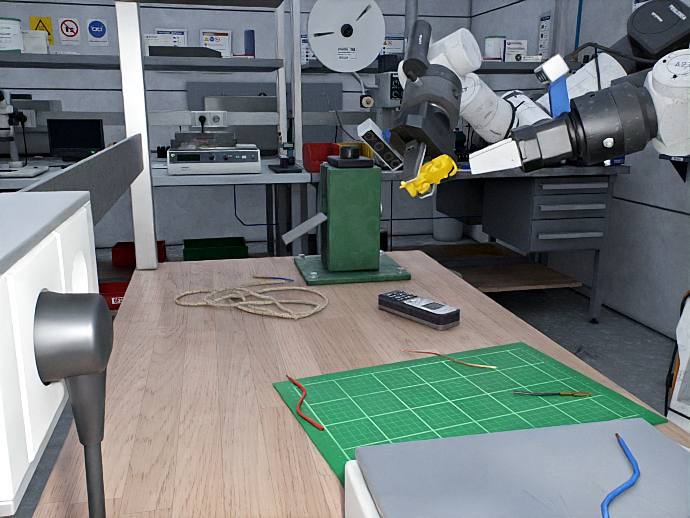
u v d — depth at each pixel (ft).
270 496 1.800
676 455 1.406
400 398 2.368
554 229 11.093
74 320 0.820
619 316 12.183
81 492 1.825
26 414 0.763
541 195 10.898
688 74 2.426
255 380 2.542
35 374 0.800
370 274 3.953
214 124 11.460
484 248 14.798
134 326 3.154
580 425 1.529
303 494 1.809
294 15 11.445
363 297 3.620
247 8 17.133
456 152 11.735
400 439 2.082
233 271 4.173
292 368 2.656
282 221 12.126
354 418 2.218
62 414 8.368
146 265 4.200
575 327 11.580
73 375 0.848
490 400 2.355
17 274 0.745
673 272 10.885
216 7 16.970
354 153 3.960
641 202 11.592
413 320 3.213
